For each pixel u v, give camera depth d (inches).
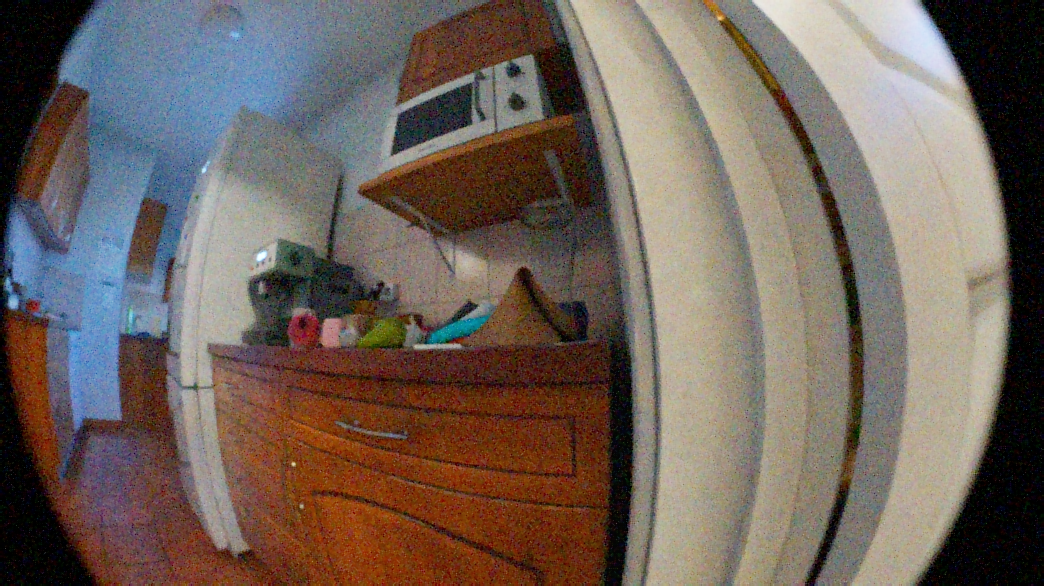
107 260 37.17
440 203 32.47
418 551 12.19
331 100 66.63
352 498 14.64
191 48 28.25
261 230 36.81
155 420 49.49
